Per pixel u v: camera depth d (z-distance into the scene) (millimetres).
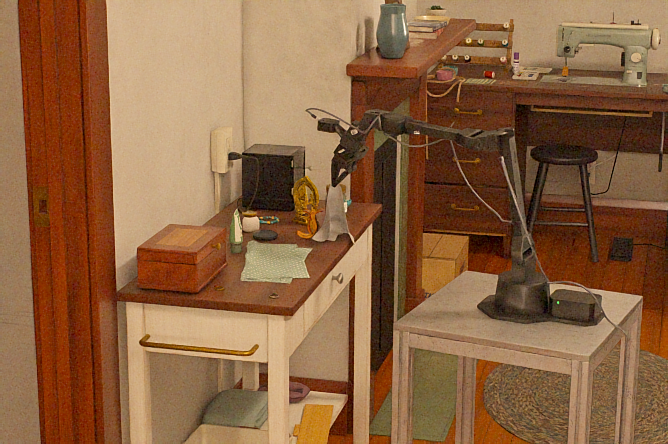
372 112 3515
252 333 3219
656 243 6416
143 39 3351
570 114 6424
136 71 3322
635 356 3598
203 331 3247
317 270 3413
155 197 3502
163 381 3652
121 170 3275
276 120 4147
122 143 3270
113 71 3188
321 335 4288
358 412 4153
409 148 4977
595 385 4735
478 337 3286
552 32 6394
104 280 3171
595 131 6417
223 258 3392
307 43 4066
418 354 5007
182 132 3660
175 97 3591
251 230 3725
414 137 4963
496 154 6030
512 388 4704
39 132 3066
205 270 3267
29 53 3025
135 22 3295
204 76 3797
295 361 4331
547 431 4367
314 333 4292
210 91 3854
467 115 6017
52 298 3163
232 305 3178
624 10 6294
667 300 5627
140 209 3410
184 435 3845
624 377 3376
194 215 3798
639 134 6373
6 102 3344
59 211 3090
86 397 3207
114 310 3241
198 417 3951
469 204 6115
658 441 4300
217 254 3345
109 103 3128
